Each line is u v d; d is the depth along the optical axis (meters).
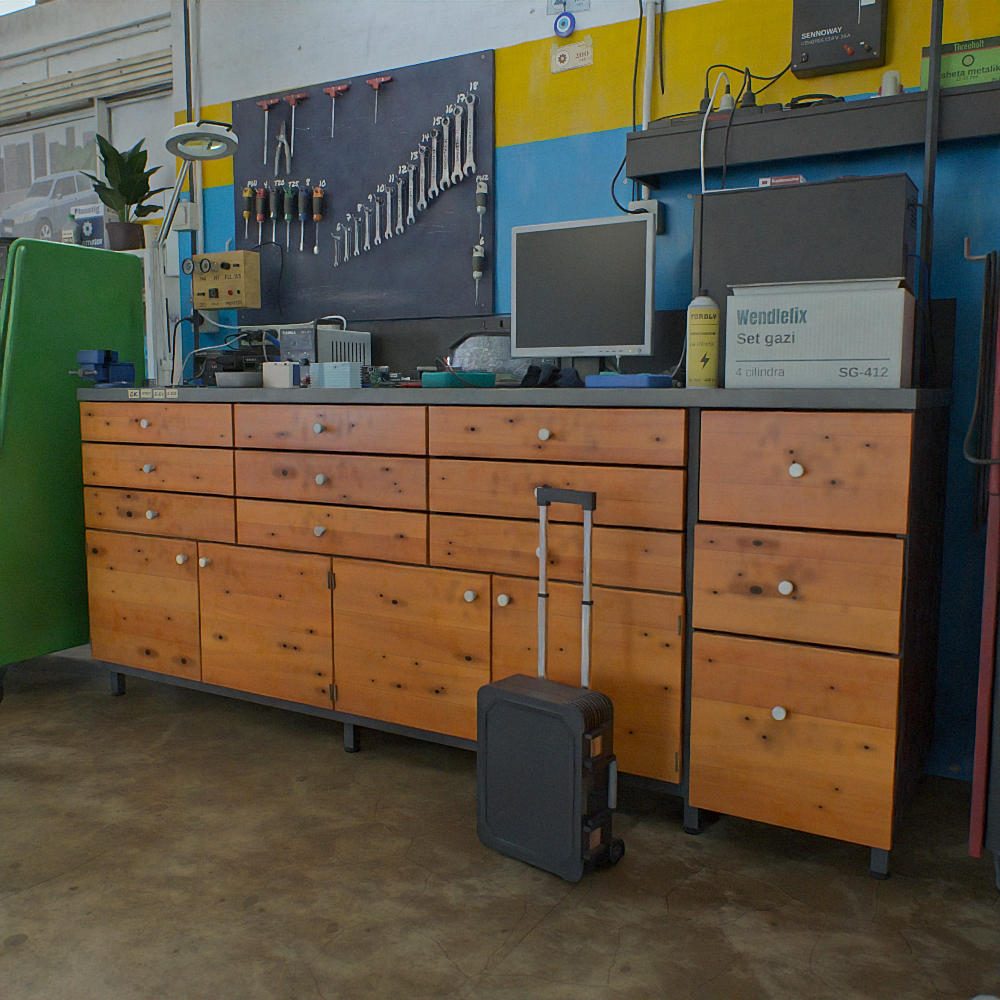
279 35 3.100
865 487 1.713
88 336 2.900
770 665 1.828
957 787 2.235
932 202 2.004
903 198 1.839
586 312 2.254
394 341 2.957
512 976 1.510
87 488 2.783
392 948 1.586
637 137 2.337
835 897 1.748
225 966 1.535
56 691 2.931
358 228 2.991
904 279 1.672
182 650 2.644
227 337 3.111
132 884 1.789
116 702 2.829
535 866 1.860
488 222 2.760
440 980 1.500
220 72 3.240
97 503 2.767
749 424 1.806
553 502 2.028
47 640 2.838
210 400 2.497
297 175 3.093
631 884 1.793
